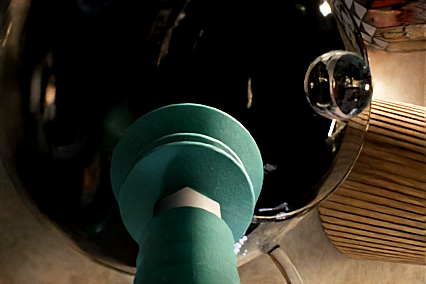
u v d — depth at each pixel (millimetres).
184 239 83
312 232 316
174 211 89
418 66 360
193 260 77
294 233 309
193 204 94
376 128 298
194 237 83
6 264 225
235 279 80
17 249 227
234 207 105
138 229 106
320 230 320
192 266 73
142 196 103
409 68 355
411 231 270
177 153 101
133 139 113
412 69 356
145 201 103
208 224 88
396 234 279
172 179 101
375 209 284
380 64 338
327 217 312
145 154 102
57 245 237
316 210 317
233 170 103
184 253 78
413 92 358
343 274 334
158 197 102
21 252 228
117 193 118
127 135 113
